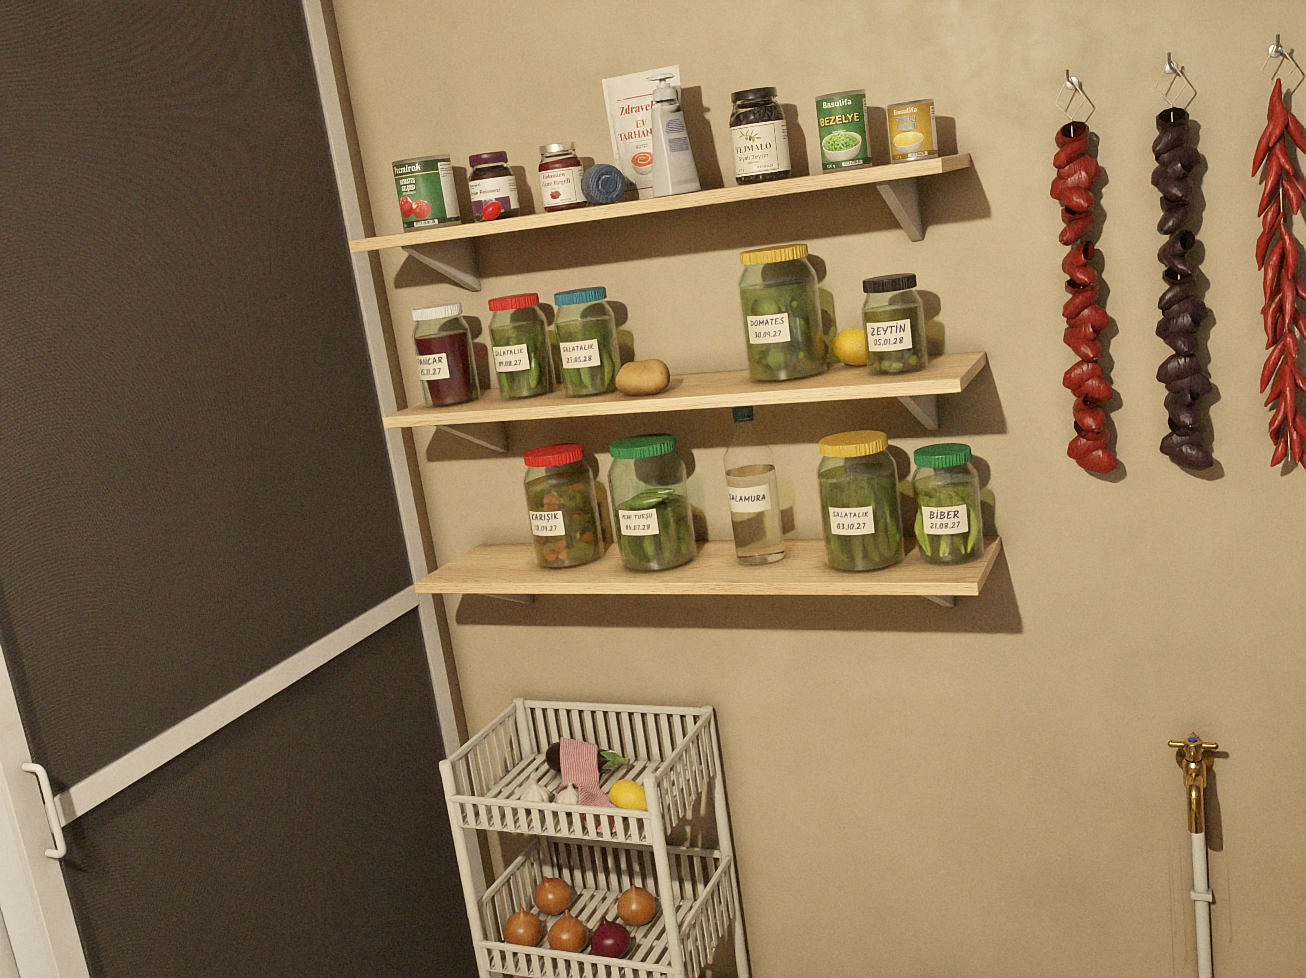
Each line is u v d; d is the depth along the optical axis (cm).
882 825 222.9
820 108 181.2
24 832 157.4
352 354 225.1
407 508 233.3
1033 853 212.9
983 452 198.5
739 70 198.0
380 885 227.1
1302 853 195.2
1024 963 218.9
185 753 186.0
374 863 221.8
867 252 197.5
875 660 215.1
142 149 182.6
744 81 198.2
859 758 221.2
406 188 209.3
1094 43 177.3
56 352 167.9
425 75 220.0
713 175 204.1
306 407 213.2
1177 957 207.6
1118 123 178.7
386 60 222.2
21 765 157.4
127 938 175.2
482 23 213.2
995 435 197.1
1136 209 180.7
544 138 214.2
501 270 224.1
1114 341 186.5
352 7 222.2
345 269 224.1
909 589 185.1
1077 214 179.4
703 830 238.3
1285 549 184.7
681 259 210.1
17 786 156.7
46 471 165.8
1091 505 194.0
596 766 230.2
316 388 212.0
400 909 228.3
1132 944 210.1
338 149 218.6
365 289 224.2
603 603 233.9
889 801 221.1
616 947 222.5
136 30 179.3
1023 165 185.2
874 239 196.6
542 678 243.9
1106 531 194.2
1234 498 185.6
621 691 237.4
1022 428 195.1
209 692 187.4
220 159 193.5
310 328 214.9
